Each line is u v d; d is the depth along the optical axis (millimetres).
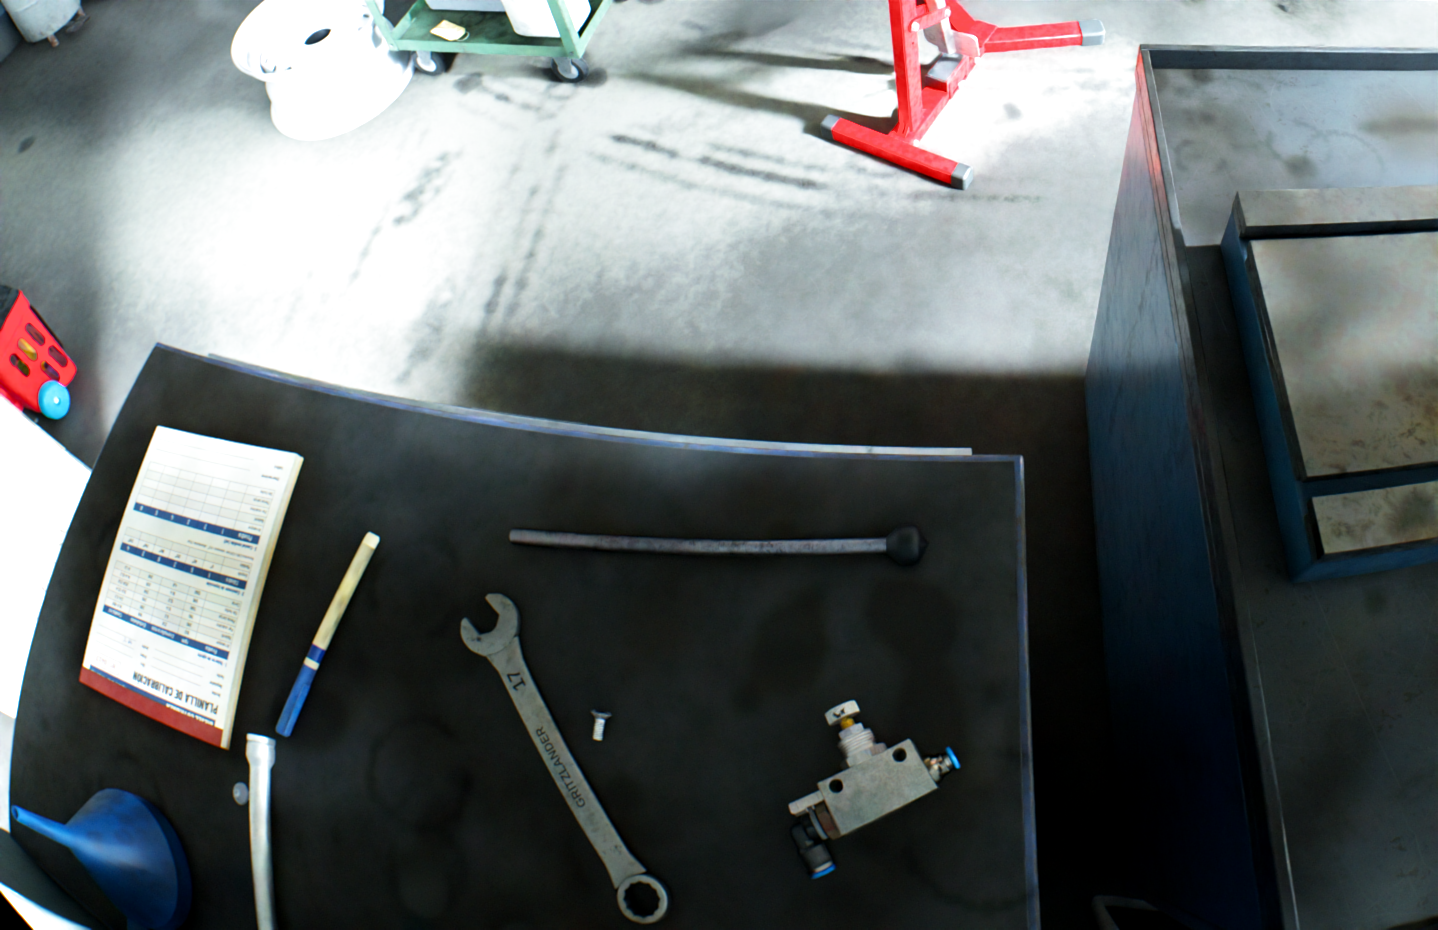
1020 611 414
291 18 1695
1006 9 2290
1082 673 1035
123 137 1497
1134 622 793
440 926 208
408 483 405
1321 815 373
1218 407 604
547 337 1366
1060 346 1489
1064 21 2268
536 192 1628
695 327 1435
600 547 398
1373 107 893
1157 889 580
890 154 1796
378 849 229
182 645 264
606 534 412
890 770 318
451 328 1339
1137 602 783
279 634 303
